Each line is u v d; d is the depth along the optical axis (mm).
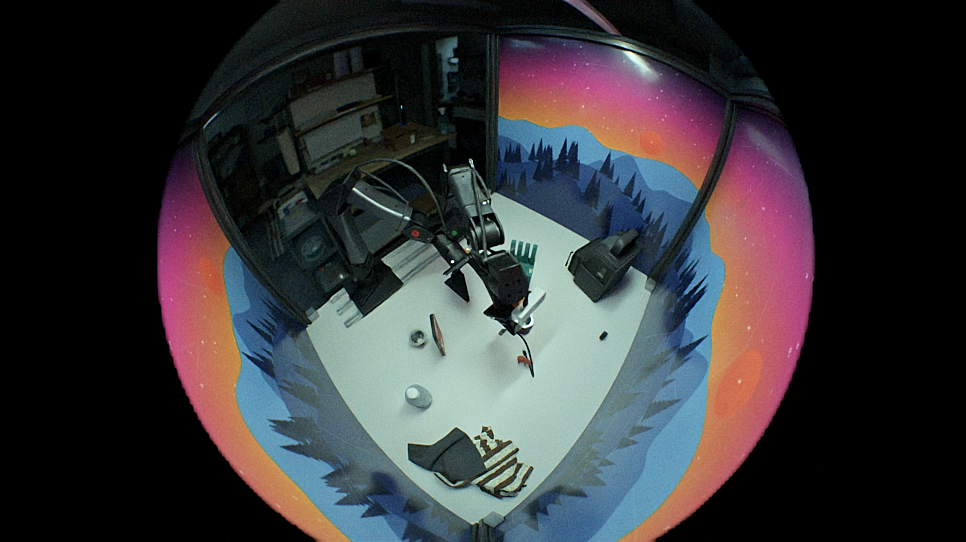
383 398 549
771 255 114
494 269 416
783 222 83
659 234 716
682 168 522
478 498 359
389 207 545
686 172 517
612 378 584
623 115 572
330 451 242
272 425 155
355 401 529
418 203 2119
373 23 1190
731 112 247
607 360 627
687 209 579
